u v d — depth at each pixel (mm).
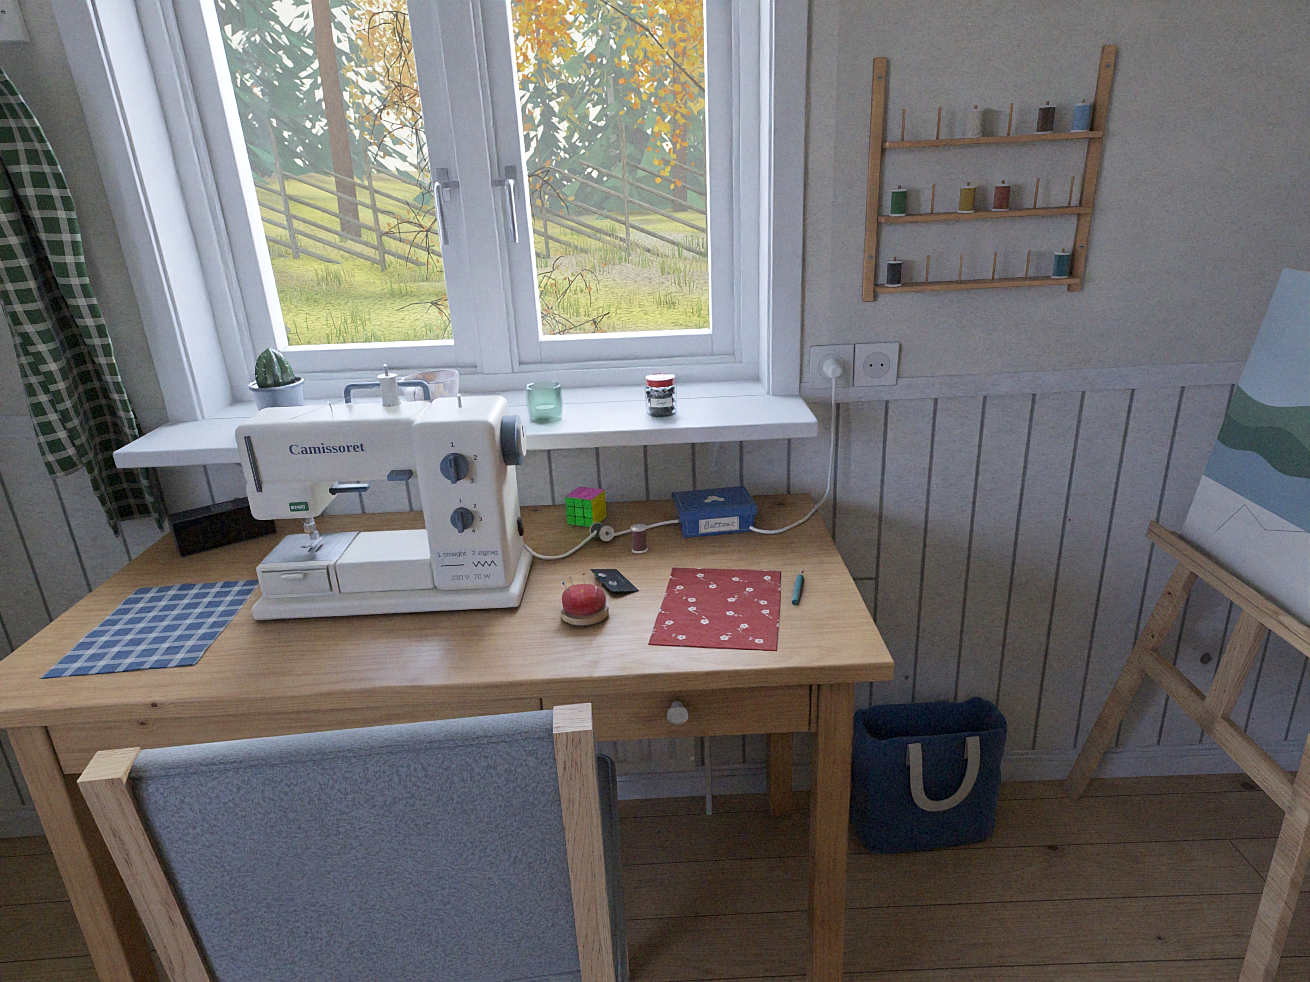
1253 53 1438
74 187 1460
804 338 1589
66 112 1419
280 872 785
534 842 801
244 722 1176
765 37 1442
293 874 789
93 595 1386
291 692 1105
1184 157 1493
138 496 1659
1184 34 1424
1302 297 1382
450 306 1698
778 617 1230
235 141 1594
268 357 1468
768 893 1696
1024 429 1667
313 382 1714
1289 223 1540
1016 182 1499
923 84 1438
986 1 1396
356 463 1223
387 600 1269
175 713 1109
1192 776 1967
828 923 1337
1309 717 1937
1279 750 1956
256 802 740
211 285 1640
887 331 1588
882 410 1644
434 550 1248
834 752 1218
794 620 1222
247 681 1133
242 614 1305
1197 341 1613
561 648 1176
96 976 1595
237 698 1103
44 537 1691
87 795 717
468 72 1519
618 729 1199
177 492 1665
